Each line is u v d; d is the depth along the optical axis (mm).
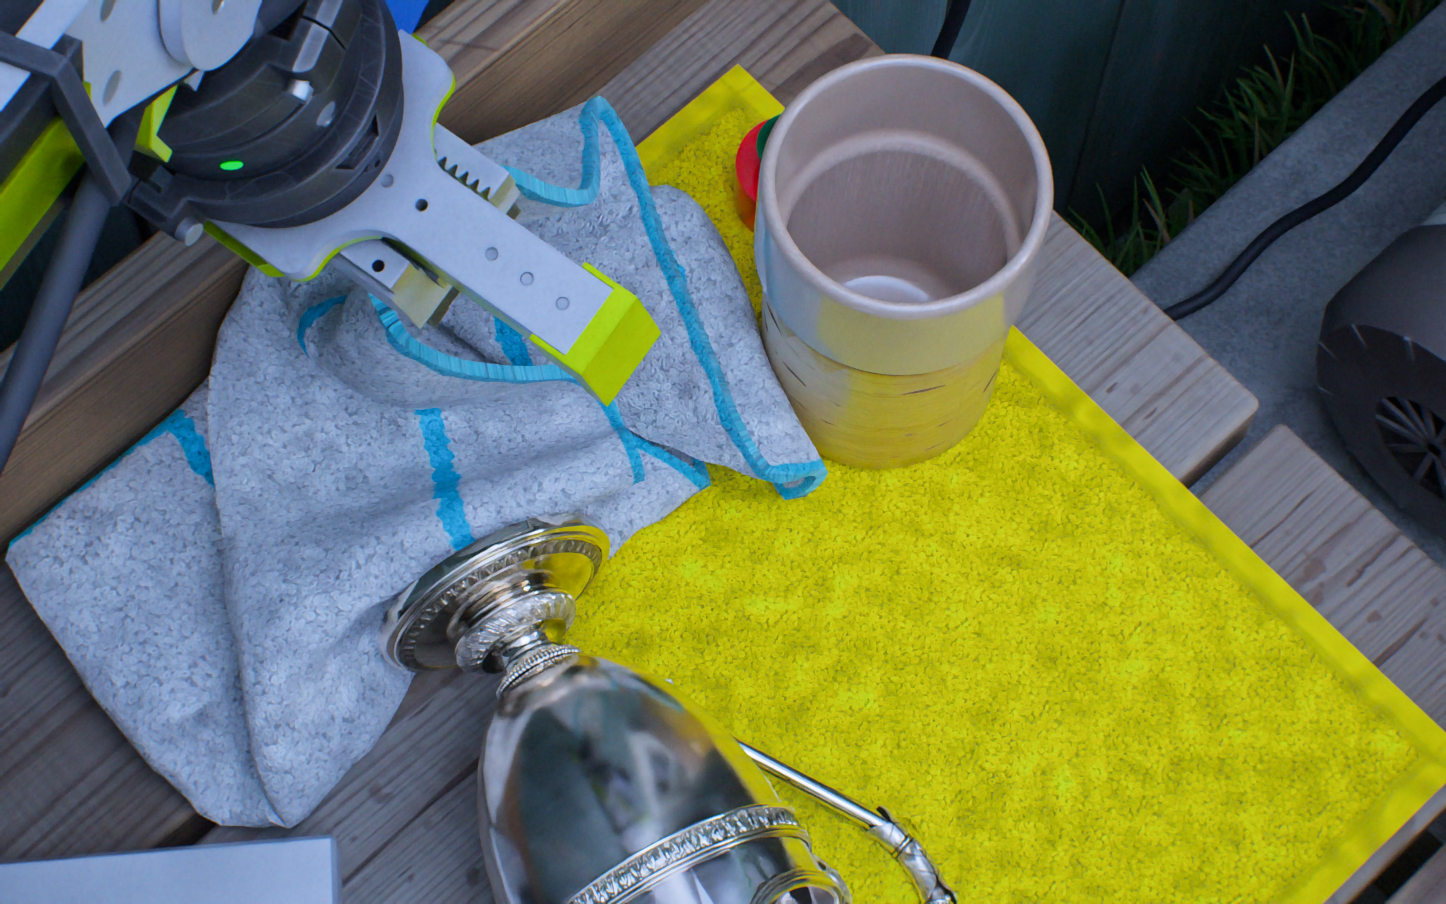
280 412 902
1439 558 1414
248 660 855
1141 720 905
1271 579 922
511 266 690
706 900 800
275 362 897
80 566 889
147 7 536
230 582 867
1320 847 892
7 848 887
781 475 892
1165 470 935
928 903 876
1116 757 900
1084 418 941
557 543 859
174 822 892
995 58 1501
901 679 908
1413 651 919
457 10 914
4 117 493
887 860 887
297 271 697
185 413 913
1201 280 1465
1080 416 941
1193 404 948
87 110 507
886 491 930
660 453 913
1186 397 949
